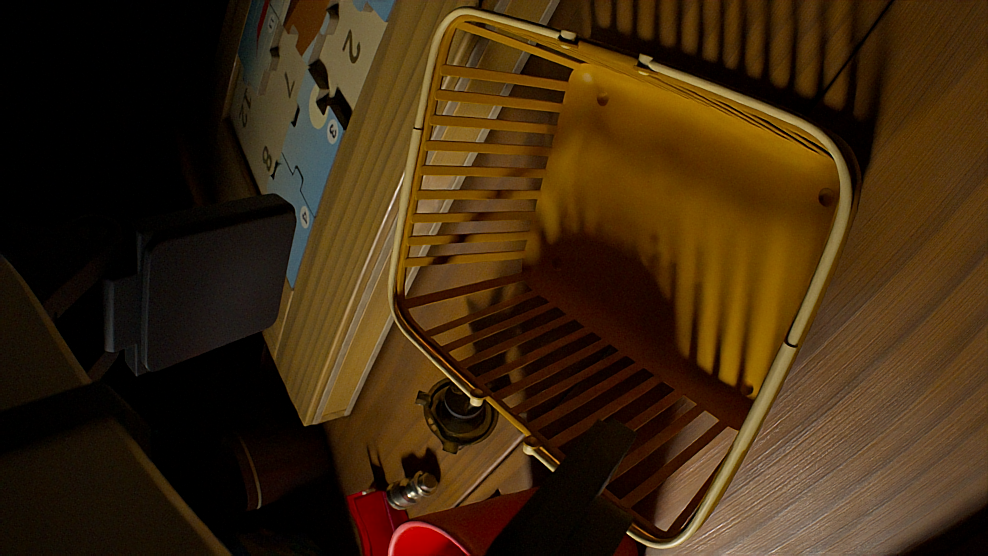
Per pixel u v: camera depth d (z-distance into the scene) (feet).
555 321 0.938
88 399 0.172
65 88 7.366
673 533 0.591
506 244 1.102
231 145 1.696
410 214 0.854
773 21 0.702
